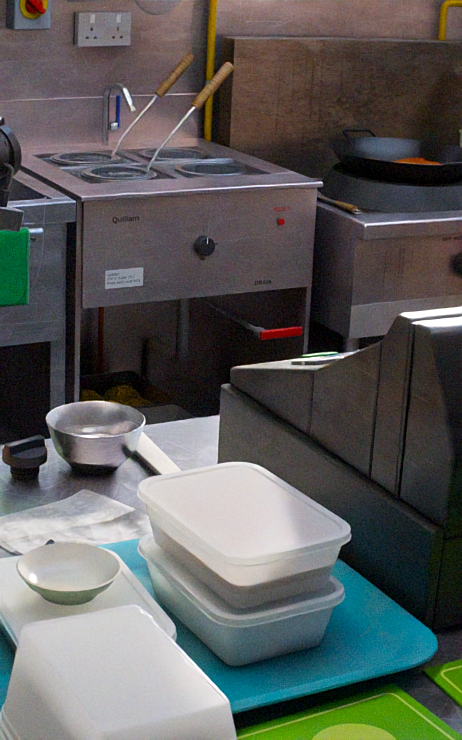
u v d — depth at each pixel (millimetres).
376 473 1236
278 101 3650
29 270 2860
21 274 2784
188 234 3057
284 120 3676
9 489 1454
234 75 3566
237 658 1113
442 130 3924
